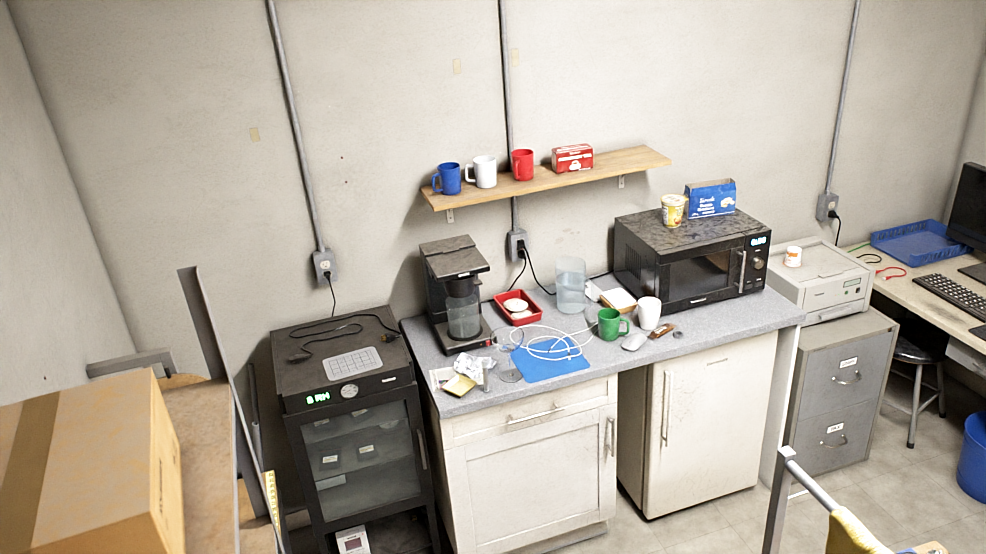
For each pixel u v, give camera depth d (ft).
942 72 10.232
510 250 9.221
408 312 9.258
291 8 7.271
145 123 7.322
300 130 7.829
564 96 8.608
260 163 7.853
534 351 8.400
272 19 7.205
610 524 9.859
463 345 8.423
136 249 7.848
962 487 9.903
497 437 8.102
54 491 2.907
